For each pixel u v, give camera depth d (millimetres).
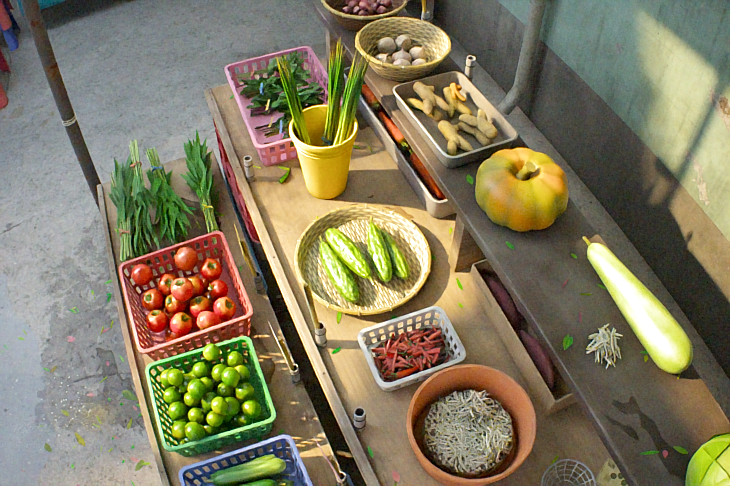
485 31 2841
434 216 1510
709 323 1993
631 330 1082
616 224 2383
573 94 2380
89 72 2959
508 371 1268
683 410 977
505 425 1140
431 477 1123
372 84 1500
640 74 1965
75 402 1845
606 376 1023
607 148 2290
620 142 2202
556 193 1160
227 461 1289
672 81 1827
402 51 1522
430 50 1566
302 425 1430
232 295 1647
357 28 1623
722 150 1713
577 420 1196
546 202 1148
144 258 1568
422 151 1353
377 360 1228
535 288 1137
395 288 1386
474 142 1371
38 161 2541
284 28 3180
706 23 1588
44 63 1566
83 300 2095
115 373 1923
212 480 1219
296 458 1286
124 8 3375
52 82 1625
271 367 1523
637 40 1914
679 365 976
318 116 1483
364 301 1363
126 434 1792
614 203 2357
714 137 1730
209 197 1737
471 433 1129
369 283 1393
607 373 1027
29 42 3193
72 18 3338
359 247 1454
